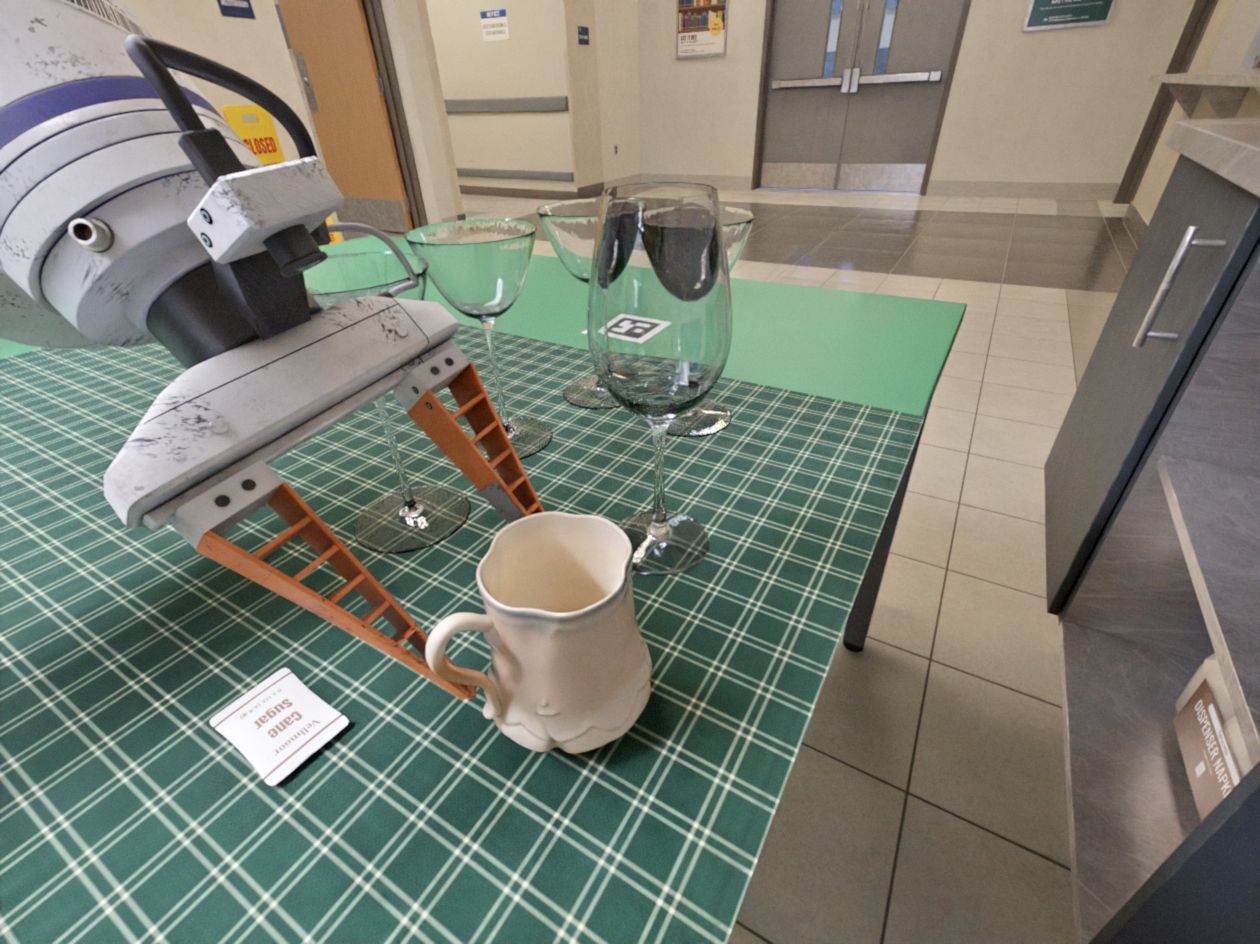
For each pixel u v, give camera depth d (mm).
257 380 231
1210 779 775
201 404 216
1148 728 907
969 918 824
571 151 6370
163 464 204
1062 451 1381
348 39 4529
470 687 261
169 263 221
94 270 205
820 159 6584
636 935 221
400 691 315
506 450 308
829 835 915
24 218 199
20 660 343
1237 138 806
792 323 800
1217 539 725
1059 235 4363
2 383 689
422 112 4648
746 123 6688
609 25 6340
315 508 460
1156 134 5002
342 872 242
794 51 6236
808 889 855
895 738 1047
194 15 3307
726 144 6900
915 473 1759
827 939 806
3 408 632
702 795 263
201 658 338
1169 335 867
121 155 202
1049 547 1239
